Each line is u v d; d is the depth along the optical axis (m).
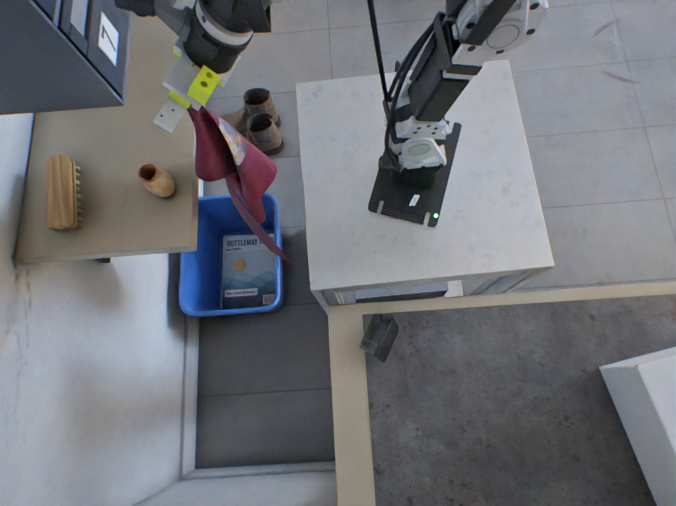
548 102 1.779
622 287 0.781
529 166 0.809
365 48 1.894
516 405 0.737
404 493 0.711
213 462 1.485
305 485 1.195
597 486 0.700
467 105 0.849
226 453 1.490
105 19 0.588
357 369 0.767
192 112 0.588
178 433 1.403
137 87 0.874
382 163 0.815
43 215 0.810
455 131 0.824
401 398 0.749
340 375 0.765
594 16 1.875
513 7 0.430
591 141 1.724
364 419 0.744
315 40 1.918
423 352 0.767
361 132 0.845
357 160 0.830
